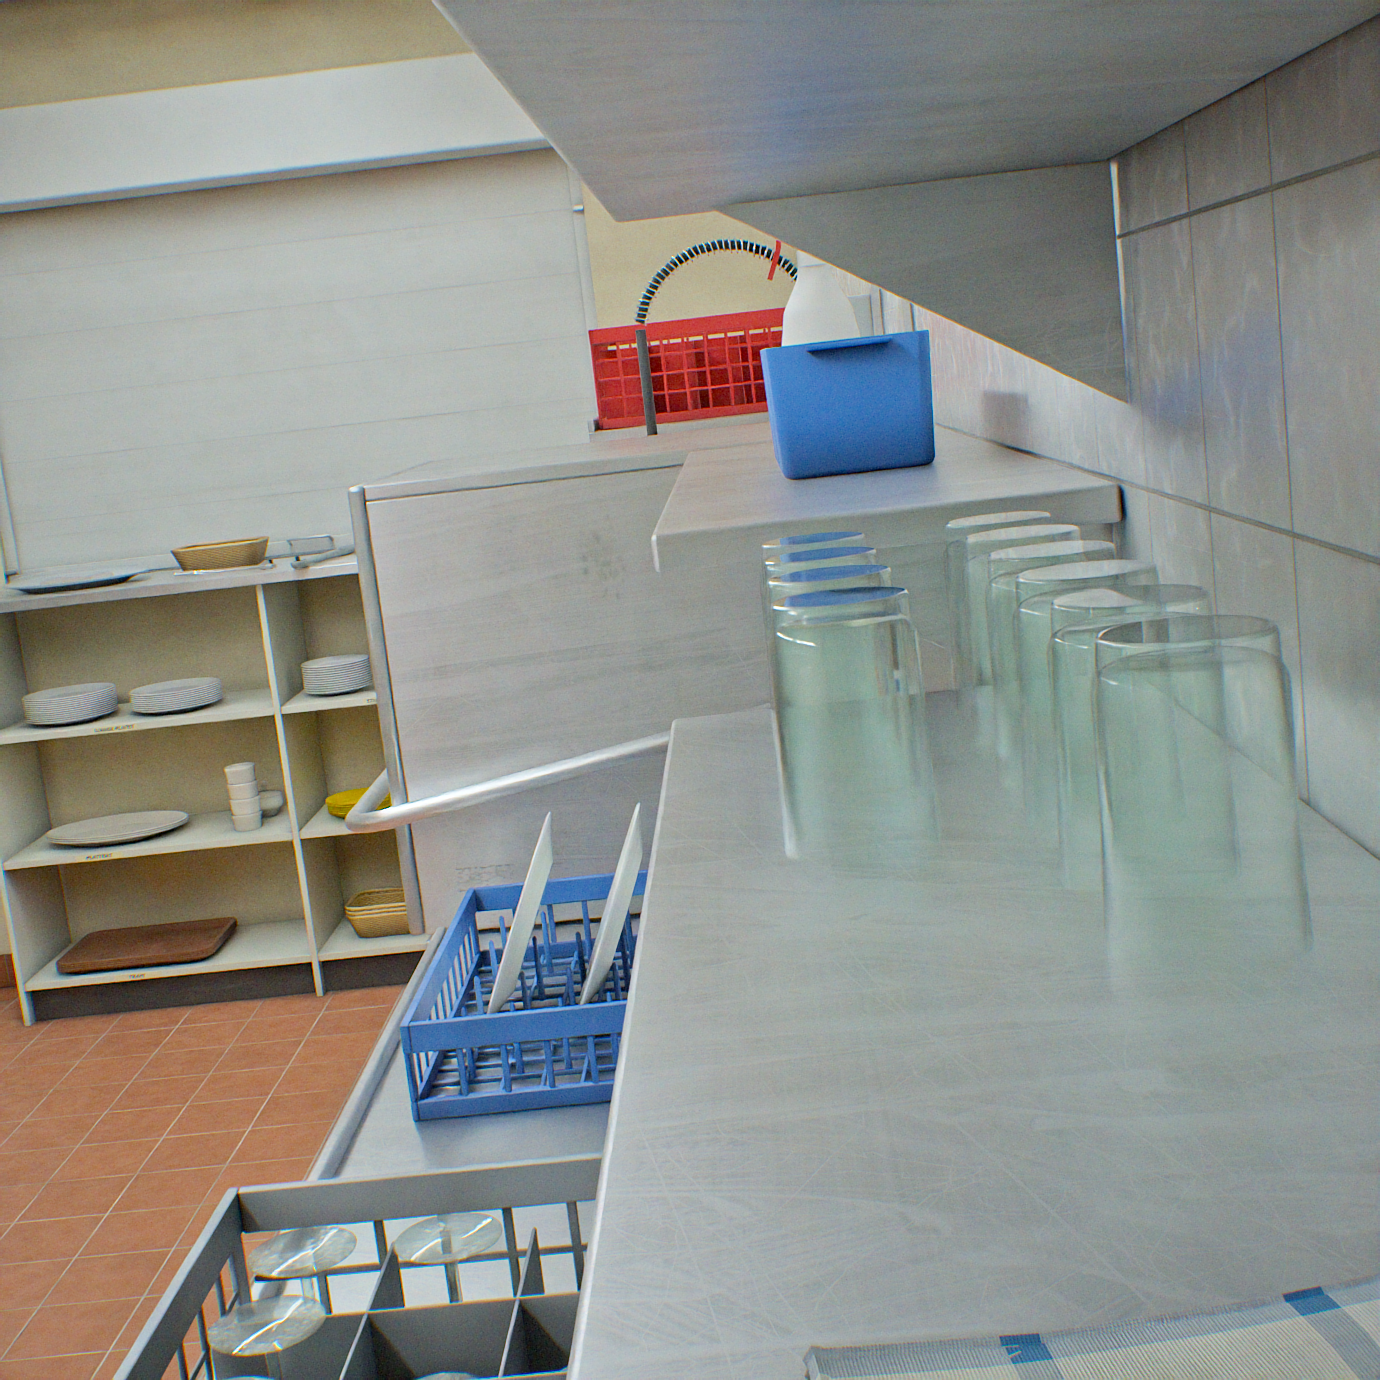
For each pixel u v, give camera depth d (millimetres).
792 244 1152
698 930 773
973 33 599
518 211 5400
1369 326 718
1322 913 705
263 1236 3818
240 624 5585
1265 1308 331
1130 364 1155
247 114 5150
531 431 5508
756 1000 680
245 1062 4858
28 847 5460
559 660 2468
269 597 5211
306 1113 4458
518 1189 1267
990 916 747
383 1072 2048
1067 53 668
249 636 5590
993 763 1010
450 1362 1178
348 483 5546
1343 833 808
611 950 2036
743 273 5385
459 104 5133
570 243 5413
